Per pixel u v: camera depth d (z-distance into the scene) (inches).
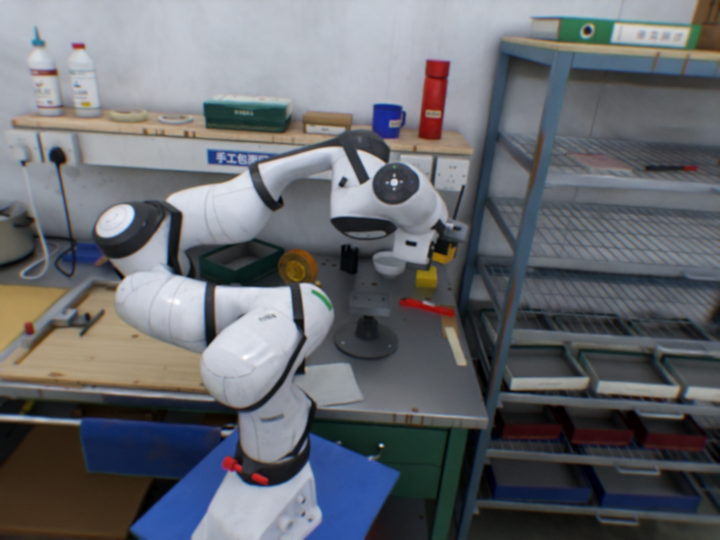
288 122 61.65
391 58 62.32
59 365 47.13
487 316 72.37
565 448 72.01
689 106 63.37
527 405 67.05
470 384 48.78
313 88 64.09
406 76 63.12
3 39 62.98
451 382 48.90
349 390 46.73
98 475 66.69
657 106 63.51
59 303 54.65
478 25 60.48
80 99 59.12
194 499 36.07
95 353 49.05
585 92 63.14
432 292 64.99
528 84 62.99
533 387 58.61
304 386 46.87
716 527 74.38
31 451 69.59
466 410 45.46
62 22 61.95
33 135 56.59
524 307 75.86
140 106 65.76
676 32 46.86
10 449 70.92
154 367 47.66
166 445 43.76
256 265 64.00
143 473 45.29
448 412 45.10
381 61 62.50
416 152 57.37
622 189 68.00
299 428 32.18
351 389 46.88
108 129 57.24
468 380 49.32
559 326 70.19
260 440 31.46
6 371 45.96
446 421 44.90
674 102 63.24
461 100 64.05
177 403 45.14
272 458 32.07
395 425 47.40
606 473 69.83
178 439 43.62
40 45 56.89
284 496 32.64
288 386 29.53
